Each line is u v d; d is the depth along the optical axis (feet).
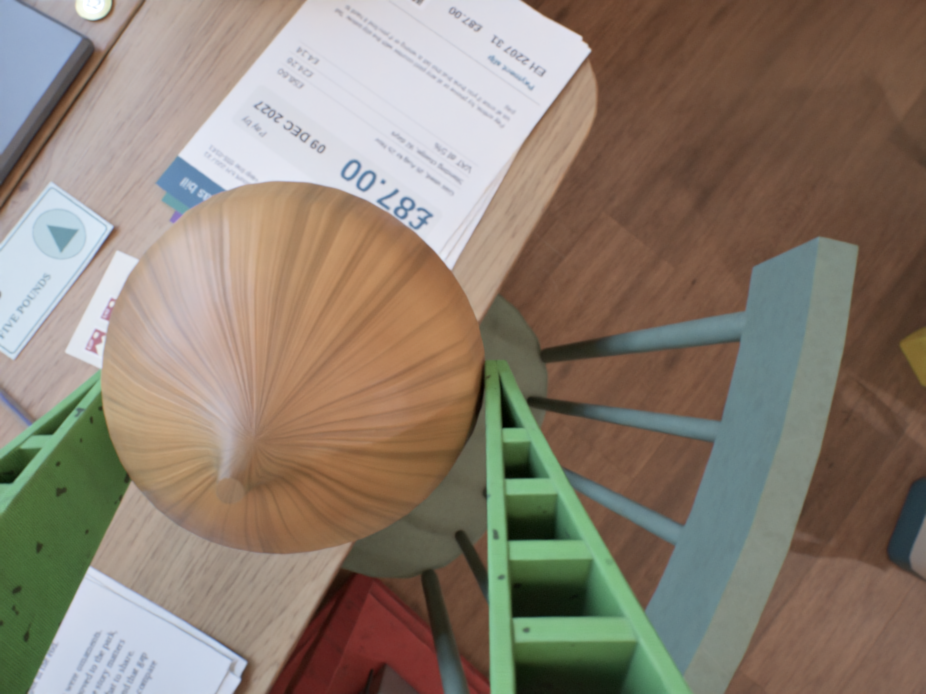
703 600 0.997
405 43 1.545
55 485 0.301
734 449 1.119
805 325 1.008
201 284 0.270
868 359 4.000
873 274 4.066
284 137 1.505
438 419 0.307
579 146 1.548
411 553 2.339
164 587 1.393
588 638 0.212
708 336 1.358
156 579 1.394
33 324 1.443
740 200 4.090
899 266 4.079
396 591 3.735
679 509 3.849
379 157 1.510
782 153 4.138
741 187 4.100
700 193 4.085
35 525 0.286
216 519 0.293
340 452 0.274
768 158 4.131
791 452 0.981
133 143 1.504
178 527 1.409
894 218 4.116
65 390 1.433
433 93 1.534
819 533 3.863
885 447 3.939
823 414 0.990
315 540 0.321
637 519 1.360
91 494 0.329
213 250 0.279
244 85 1.515
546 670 0.227
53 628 0.296
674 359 3.954
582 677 0.231
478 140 1.526
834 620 3.806
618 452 3.876
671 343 1.511
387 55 1.539
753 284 1.232
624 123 4.121
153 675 1.361
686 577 1.087
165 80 1.525
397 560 2.334
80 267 1.461
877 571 3.849
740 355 1.218
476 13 1.562
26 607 0.279
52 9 1.535
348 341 0.272
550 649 0.216
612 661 0.222
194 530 0.323
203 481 0.272
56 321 1.449
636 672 0.218
